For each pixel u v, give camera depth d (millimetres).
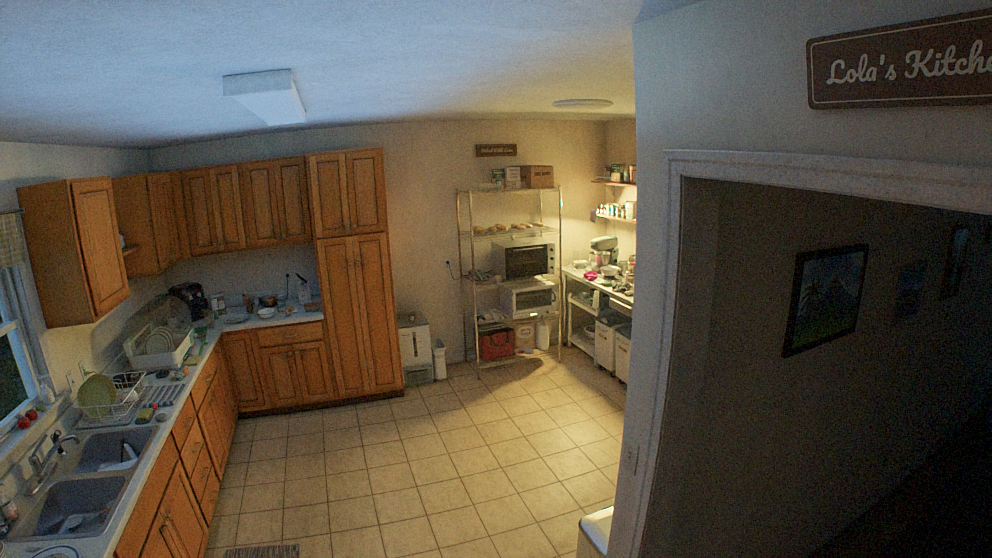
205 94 1560
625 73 1804
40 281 1784
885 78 501
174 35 826
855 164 584
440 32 1137
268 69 1336
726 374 1313
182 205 3413
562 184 4831
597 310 4475
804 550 1959
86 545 1193
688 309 1097
